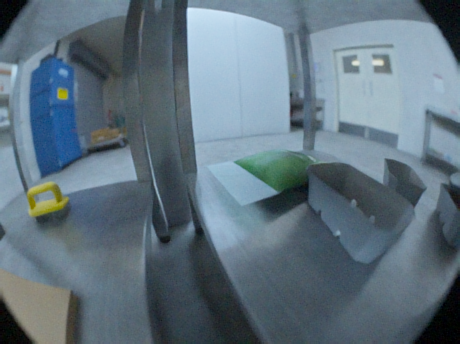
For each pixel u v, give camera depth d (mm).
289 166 270
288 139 1999
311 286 102
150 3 214
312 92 478
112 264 129
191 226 528
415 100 819
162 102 391
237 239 181
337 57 2204
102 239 166
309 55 421
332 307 73
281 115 2390
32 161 949
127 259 142
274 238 176
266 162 297
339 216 144
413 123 1004
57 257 102
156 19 280
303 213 214
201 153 1492
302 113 3717
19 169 154
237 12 328
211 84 1824
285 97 2307
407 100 995
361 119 2225
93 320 53
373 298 56
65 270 91
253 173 296
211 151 1541
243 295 109
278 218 212
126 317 73
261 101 2170
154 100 380
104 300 81
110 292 93
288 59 3508
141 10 203
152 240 453
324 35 2109
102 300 80
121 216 224
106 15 182
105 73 3413
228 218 223
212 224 212
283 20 348
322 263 124
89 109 2984
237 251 162
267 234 184
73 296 62
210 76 1780
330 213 165
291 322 73
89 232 173
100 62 2855
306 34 384
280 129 2471
